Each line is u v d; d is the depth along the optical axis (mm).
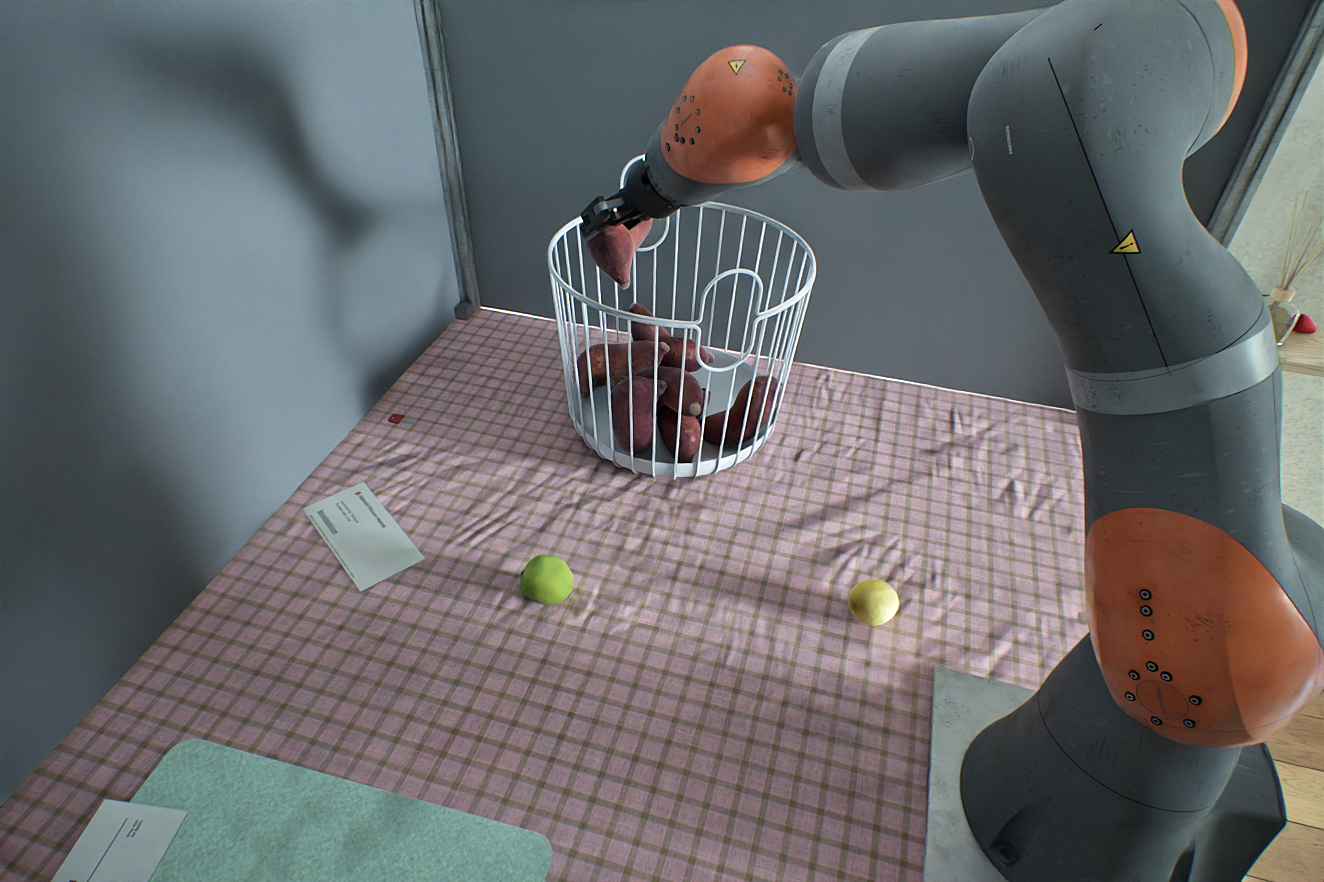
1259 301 574
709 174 884
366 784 944
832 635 1113
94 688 1009
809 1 1219
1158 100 508
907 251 1408
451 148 1507
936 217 1359
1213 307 554
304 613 1128
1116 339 581
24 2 776
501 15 1362
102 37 856
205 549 1146
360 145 1300
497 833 902
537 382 1545
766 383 1329
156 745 977
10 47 772
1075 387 642
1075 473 1371
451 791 940
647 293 1609
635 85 1369
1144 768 745
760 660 1081
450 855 883
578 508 1291
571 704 1027
